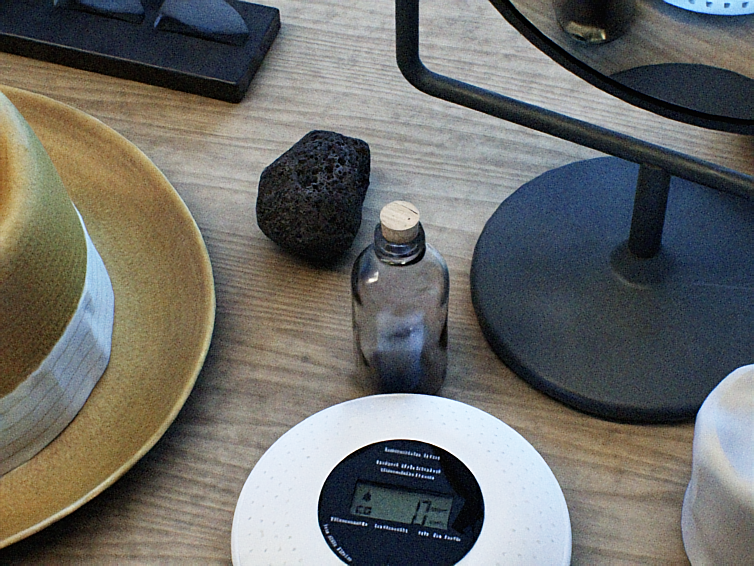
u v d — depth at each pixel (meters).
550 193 0.794
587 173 0.802
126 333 0.758
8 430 0.694
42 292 0.683
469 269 0.783
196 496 0.707
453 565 0.645
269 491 0.673
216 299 0.775
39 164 0.689
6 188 0.679
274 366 0.750
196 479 0.713
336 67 0.871
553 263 0.763
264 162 0.829
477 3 0.900
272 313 0.769
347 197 0.764
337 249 0.766
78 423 0.726
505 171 0.822
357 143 0.791
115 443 0.718
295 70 0.870
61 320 0.701
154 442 0.698
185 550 0.691
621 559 0.685
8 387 0.686
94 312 0.732
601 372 0.727
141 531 0.697
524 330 0.743
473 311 0.768
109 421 0.728
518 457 0.683
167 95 0.860
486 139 0.836
